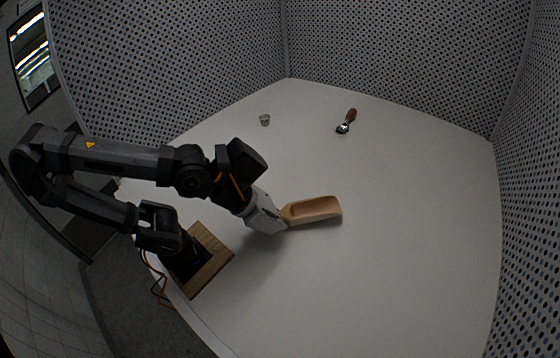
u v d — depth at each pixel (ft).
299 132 2.534
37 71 8.272
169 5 1.627
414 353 0.834
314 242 1.485
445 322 0.939
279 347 0.944
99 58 1.250
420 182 1.870
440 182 1.855
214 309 1.101
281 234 1.541
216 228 1.576
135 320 2.558
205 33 2.259
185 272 1.230
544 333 0.296
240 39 2.782
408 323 0.992
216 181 0.956
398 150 2.236
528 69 1.321
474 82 2.130
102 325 2.070
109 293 2.819
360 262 1.350
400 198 1.744
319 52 3.361
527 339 0.392
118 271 3.287
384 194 1.787
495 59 1.730
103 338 1.757
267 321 1.068
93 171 0.571
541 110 1.058
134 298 2.914
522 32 1.219
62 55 0.817
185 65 2.263
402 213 1.627
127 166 0.670
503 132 1.989
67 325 1.064
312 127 2.608
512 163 1.558
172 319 2.779
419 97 2.828
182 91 2.404
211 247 1.412
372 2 2.290
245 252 1.428
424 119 2.768
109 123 1.676
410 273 1.247
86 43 1.021
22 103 1.000
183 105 2.511
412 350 0.852
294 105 3.087
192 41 2.168
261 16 2.856
